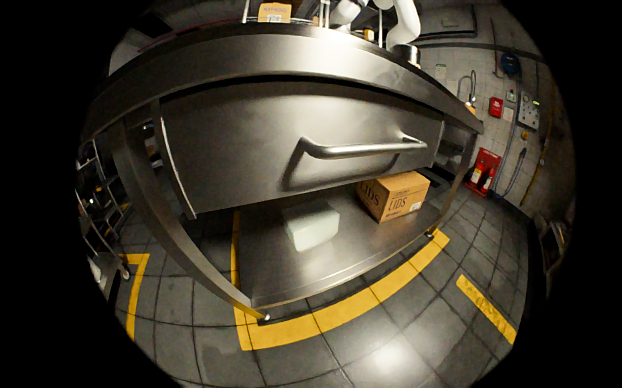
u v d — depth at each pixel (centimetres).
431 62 162.8
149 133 182.5
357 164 18.3
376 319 42.5
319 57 8.9
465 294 40.6
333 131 14.7
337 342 34.4
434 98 16.4
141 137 7.3
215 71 6.3
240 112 10.1
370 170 19.8
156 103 5.4
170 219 12.5
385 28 204.9
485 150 128.6
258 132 11.6
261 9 42.3
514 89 55.1
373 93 14.3
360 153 11.7
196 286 43.2
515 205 87.6
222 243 71.9
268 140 12.3
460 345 17.5
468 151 51.6
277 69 8.3
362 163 18.6
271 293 36.3
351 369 23.1
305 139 12.6
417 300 47.0
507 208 100.2
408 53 18.1
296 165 14.8
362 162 18.5
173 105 6.7
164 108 6.2
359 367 23.6
